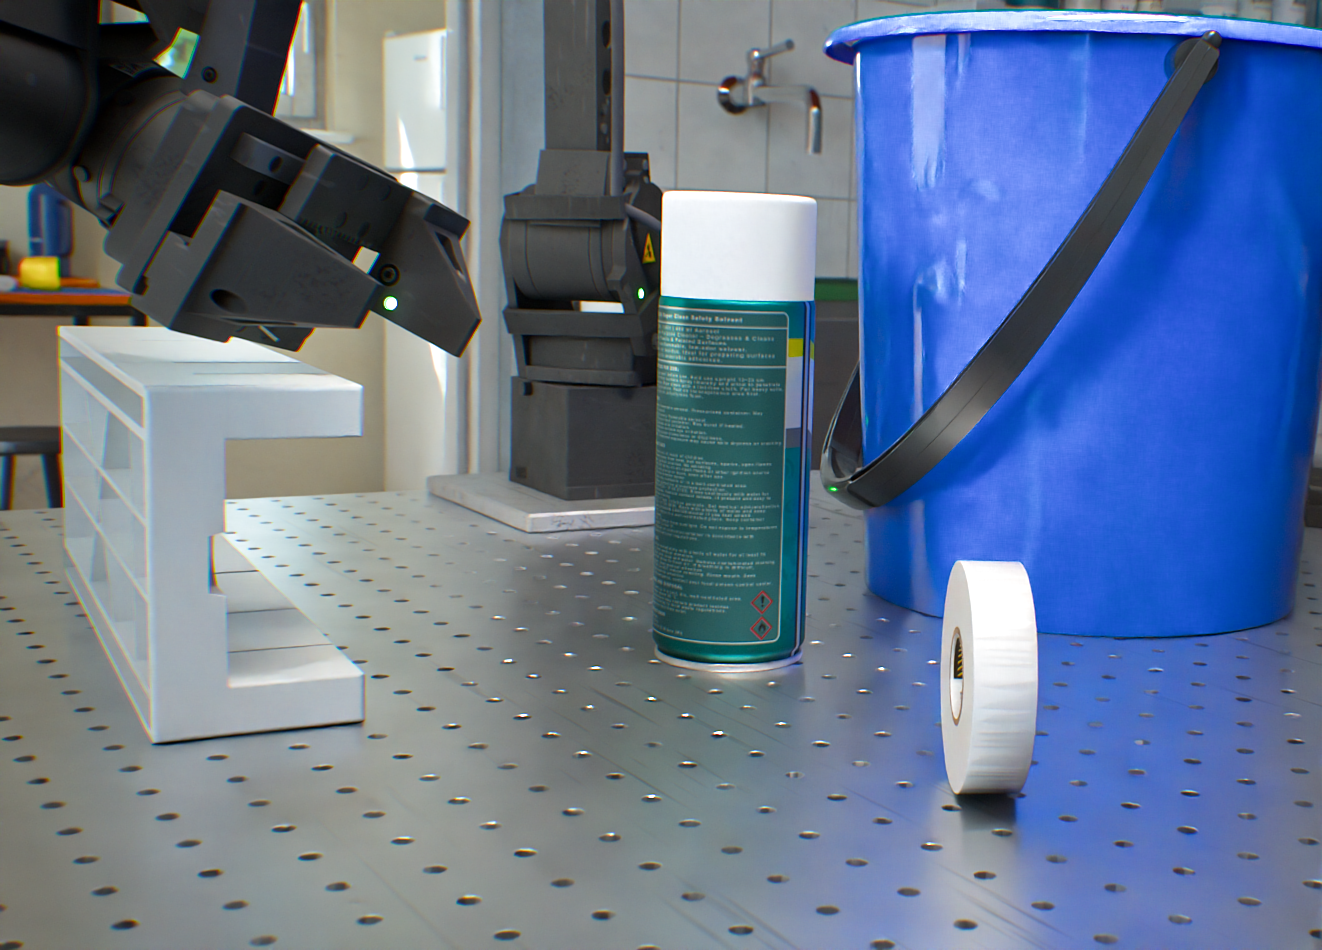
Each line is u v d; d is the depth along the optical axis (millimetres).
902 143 774
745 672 684
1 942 406
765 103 2429
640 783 542
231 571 748
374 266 627
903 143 774
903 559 809
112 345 697
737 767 562
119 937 411
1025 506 765
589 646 715
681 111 2429
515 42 2272
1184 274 742
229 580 729
